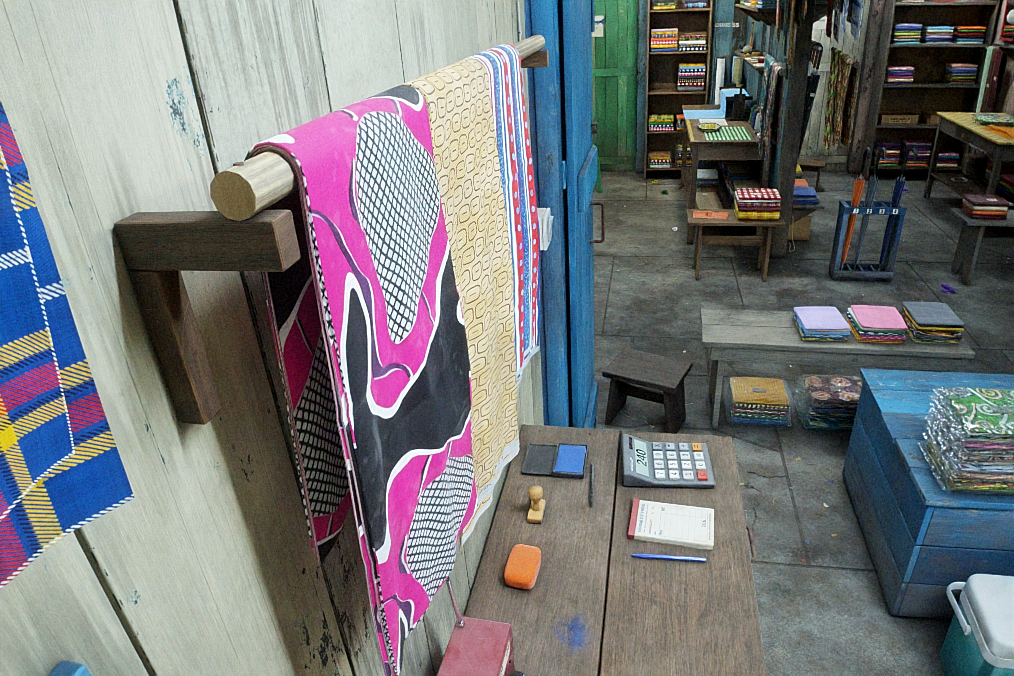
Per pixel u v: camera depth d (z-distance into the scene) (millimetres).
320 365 502
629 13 6524
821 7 4256
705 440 1589
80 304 352
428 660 994
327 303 420
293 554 590
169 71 411
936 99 6231
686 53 6503
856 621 2076
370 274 479
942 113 5547
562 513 1400
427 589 660
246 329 509
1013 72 5375
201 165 447
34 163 319
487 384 837
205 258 368
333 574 669
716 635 1110
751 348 2807
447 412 654
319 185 396
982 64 5827
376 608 551
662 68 6614
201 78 441
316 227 397
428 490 626
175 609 435
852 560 2300
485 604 1201
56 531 236
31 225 200
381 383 515
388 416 532
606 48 6723
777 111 3932
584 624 1149
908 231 5161
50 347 212
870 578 2223
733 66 6273
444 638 1077
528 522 1376
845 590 2188
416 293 562
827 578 2240
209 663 471
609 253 5100
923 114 6272
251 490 522
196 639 457
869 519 2320
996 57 5474
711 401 3225
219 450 480
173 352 406
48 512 231
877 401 2261
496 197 827
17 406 210
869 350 2696
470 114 714
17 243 195
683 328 3941
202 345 425
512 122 926
